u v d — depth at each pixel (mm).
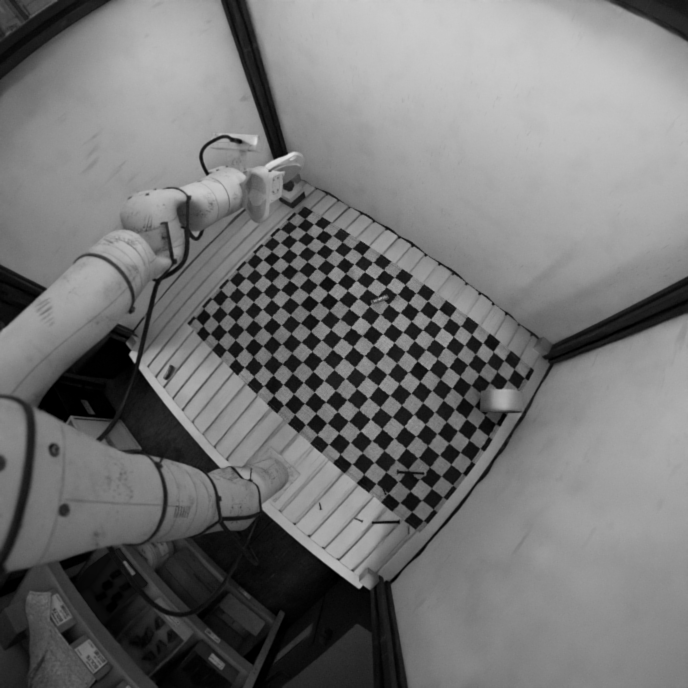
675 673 94
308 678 655
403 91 458
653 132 226
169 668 769
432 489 700
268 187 411
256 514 412
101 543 137
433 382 776
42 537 93
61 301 173
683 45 138
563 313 630
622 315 461
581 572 244
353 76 488
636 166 273
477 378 767
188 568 1133
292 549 1343
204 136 666
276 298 880
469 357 785
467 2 252
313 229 938
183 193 316
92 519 129
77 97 363
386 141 604
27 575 593
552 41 231
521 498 479
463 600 383
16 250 439
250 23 472
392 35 361
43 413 119
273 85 642
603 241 408
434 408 757
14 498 83
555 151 357
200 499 274
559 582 260
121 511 157
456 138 476
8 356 139
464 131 449
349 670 657
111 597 830
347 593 996
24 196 394
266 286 894
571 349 647
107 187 546
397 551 667
